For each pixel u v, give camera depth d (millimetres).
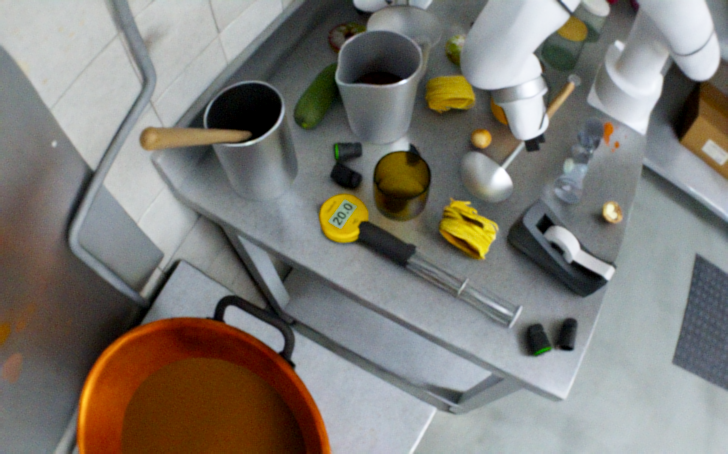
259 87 658
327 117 806
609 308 1549
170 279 833
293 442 656
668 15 432
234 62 746
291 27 821
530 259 703
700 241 1655
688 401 1385
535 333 636
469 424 1401
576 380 1449
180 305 814
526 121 627
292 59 864
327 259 702
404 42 696
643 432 1354
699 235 1666
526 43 517
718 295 1549
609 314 1540
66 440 690
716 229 1678
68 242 561
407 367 1283
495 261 702
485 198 689
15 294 484
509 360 642
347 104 696
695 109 1498
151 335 646
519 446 1366
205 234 941
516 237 685
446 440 1381
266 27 783
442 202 741
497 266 699
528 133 634
